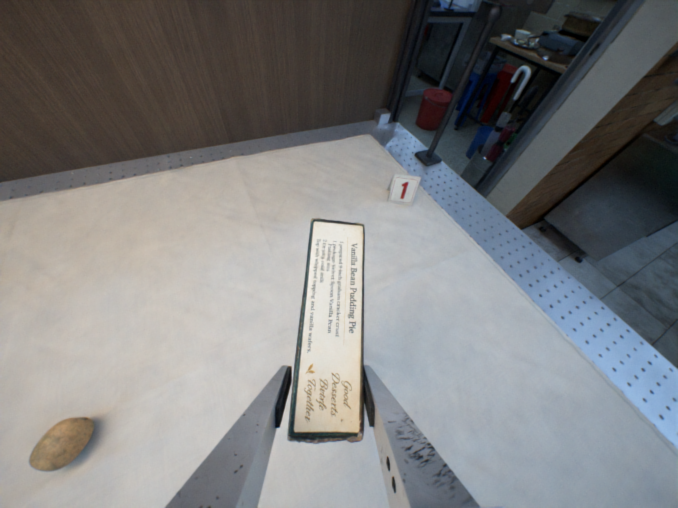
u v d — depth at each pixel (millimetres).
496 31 2313
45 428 287
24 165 501
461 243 523
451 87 2845
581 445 327
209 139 628
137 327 363
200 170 583
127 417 301
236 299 403
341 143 709
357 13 558
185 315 380
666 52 669
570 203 1482
